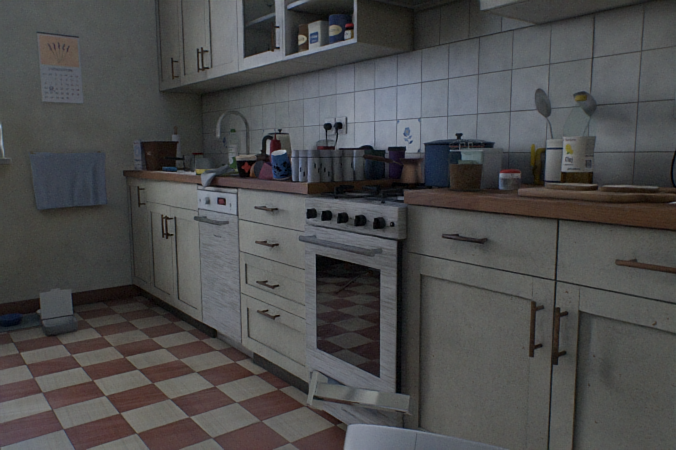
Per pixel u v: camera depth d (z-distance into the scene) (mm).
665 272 1119
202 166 3497
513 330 1428
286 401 2273
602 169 1782
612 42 1725
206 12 3227
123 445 1940
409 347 1728
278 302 2341
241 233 2555
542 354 1357
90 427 2070
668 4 1594
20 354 2833
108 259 3827
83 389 2403
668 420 1147
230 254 2658
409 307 1713
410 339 1722
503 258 1424
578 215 1235
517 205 1357
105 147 3743
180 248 3181
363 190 2032
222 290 2761
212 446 1929
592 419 1278
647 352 1168
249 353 2768
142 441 1966
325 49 2364
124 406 2238
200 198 2870
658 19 1618
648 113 1659
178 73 3623
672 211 1083
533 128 1964
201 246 2920
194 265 3040
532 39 1939
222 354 2808
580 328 1282
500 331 1460
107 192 3779
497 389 1483
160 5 3787
